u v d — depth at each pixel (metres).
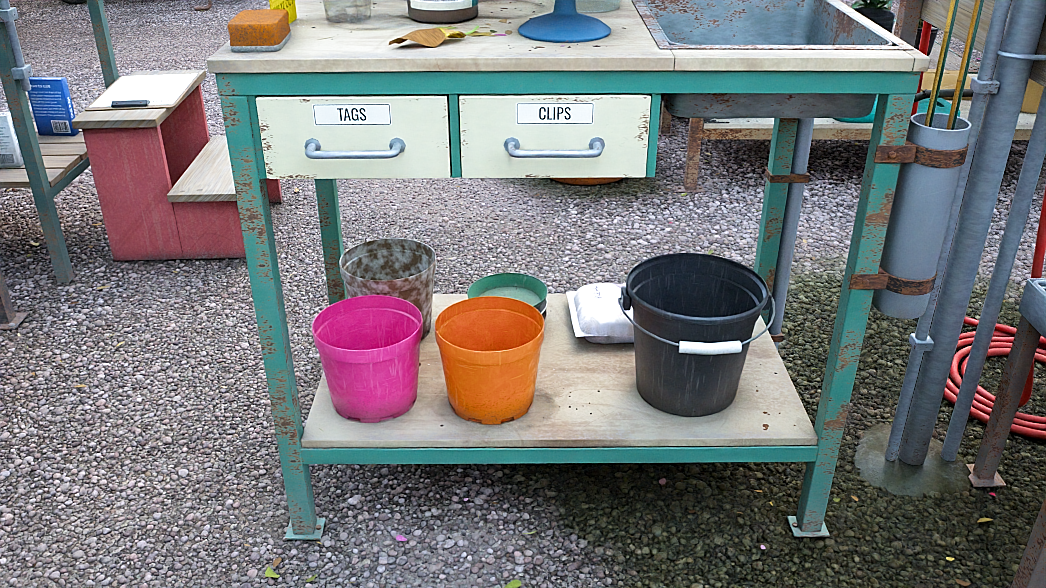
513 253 2.450
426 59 1.109
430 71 1.118
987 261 2.401
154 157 2.272
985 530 1.517
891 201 1.211
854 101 1.194
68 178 2.301
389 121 1.152
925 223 1.205
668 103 1.217
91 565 1.454
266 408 1.832
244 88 1.132
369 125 1.155
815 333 2.073
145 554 1.472
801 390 1.879
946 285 1.486
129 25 4.965
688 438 1.414
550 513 1.562
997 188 1.388
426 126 1.156
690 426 1.440
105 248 2.475
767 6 1.479
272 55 1.122
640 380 1.493
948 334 1.514
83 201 2.782
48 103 2.463
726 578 1.424
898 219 1.227
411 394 1.469
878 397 1.858
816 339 2.058
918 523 1.534
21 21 5.100
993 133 1.346
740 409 1.480
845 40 1.326
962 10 1.520
